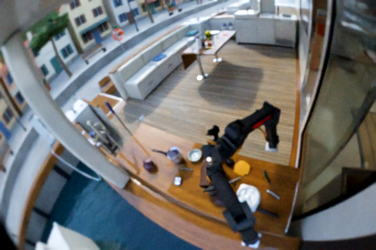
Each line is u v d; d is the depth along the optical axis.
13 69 0.198
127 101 3.303
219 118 2.458
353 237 0.202
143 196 0.917
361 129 1.713
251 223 0.395
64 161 2.527
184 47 4.109
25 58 0.258
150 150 1.149
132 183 1.000
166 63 3.599
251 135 2.122
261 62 3.550
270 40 4.049
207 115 2.549
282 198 0.740
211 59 4.053
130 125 2.673
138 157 1.110
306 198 1.326
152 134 1.273
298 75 2.966
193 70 3.760
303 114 2.207
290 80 2.881
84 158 0.658
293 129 2.053
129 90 3.184
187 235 0.701
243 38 4.363
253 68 3.395
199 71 3.669
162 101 3.041
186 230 0.727
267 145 1.009
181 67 4.009
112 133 2.588
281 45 4.068
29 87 0.313
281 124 2.160
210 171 0.586
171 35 4.050
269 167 0.906
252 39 4.268
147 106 3.010
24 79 0.277
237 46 4.472
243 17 3.867
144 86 3.105
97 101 3.665
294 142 1.899
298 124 2.096
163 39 3.819
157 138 1.232
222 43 2.934
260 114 0.614
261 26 3.864
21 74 0.254
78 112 1.949
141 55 3.295
